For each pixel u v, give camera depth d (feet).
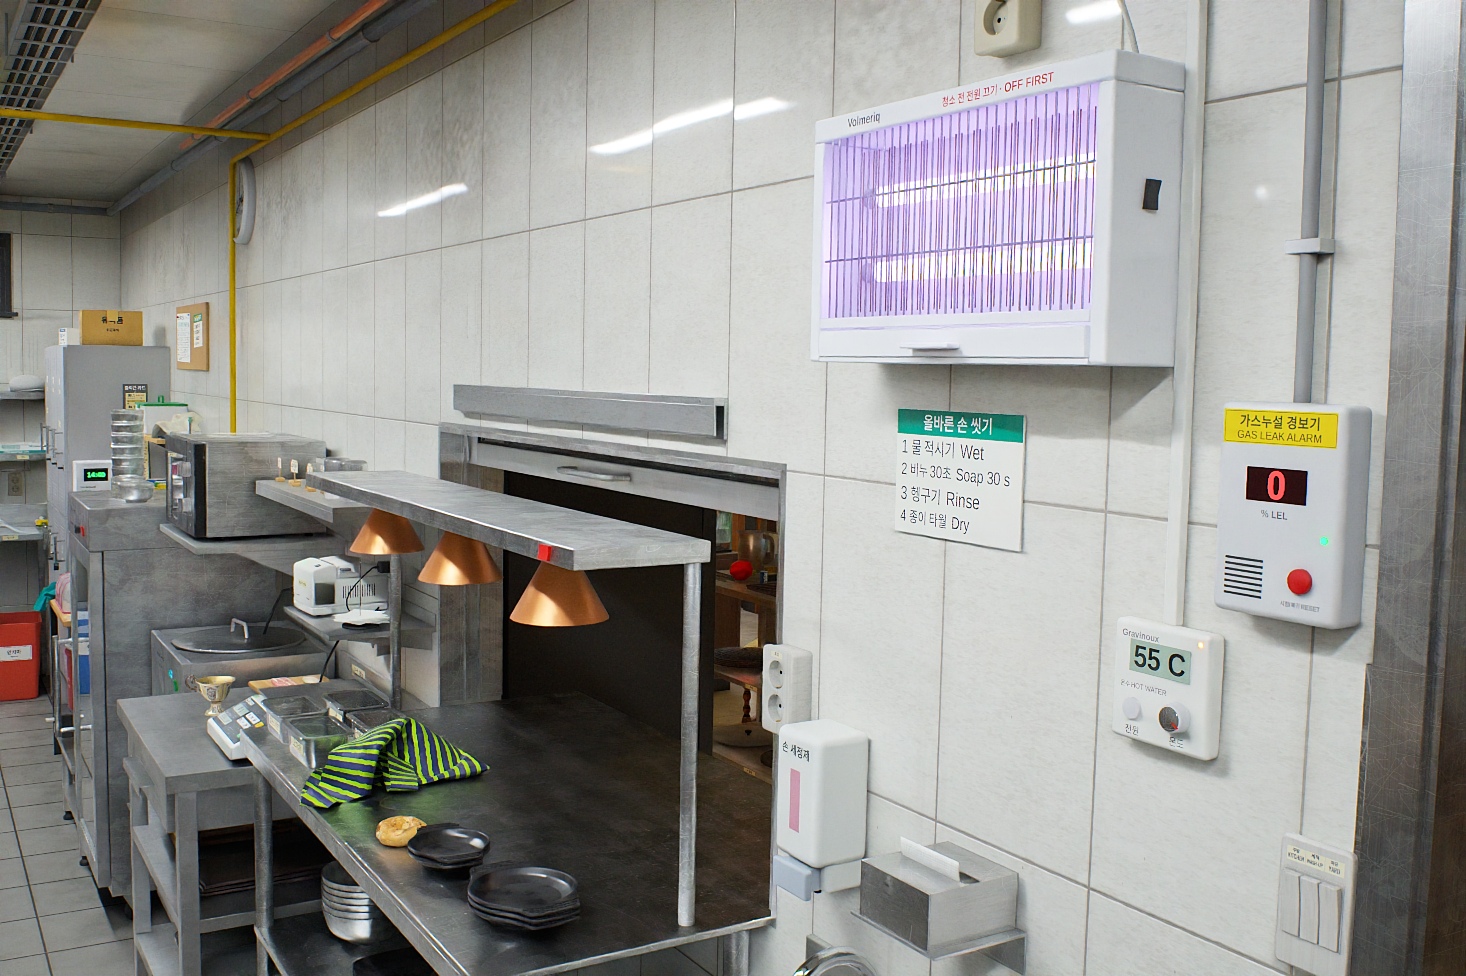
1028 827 4.957
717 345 6.742
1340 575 3.717
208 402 17.715
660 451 7.259
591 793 8.280
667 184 7.134
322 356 12.918
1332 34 3.825
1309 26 3.818
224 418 16.863
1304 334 3.865
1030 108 4.575
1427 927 3.638
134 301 23.111
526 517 6.993
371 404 11.620
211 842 10.990
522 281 8.790
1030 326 4.395
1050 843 4.863
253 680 12.184
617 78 7.593
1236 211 4.125
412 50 10.055
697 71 6.845
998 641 5.074
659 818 7.844
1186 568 4.322
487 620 10.459
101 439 19.729
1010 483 4.975
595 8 7.809
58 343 24.021
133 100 14.729
